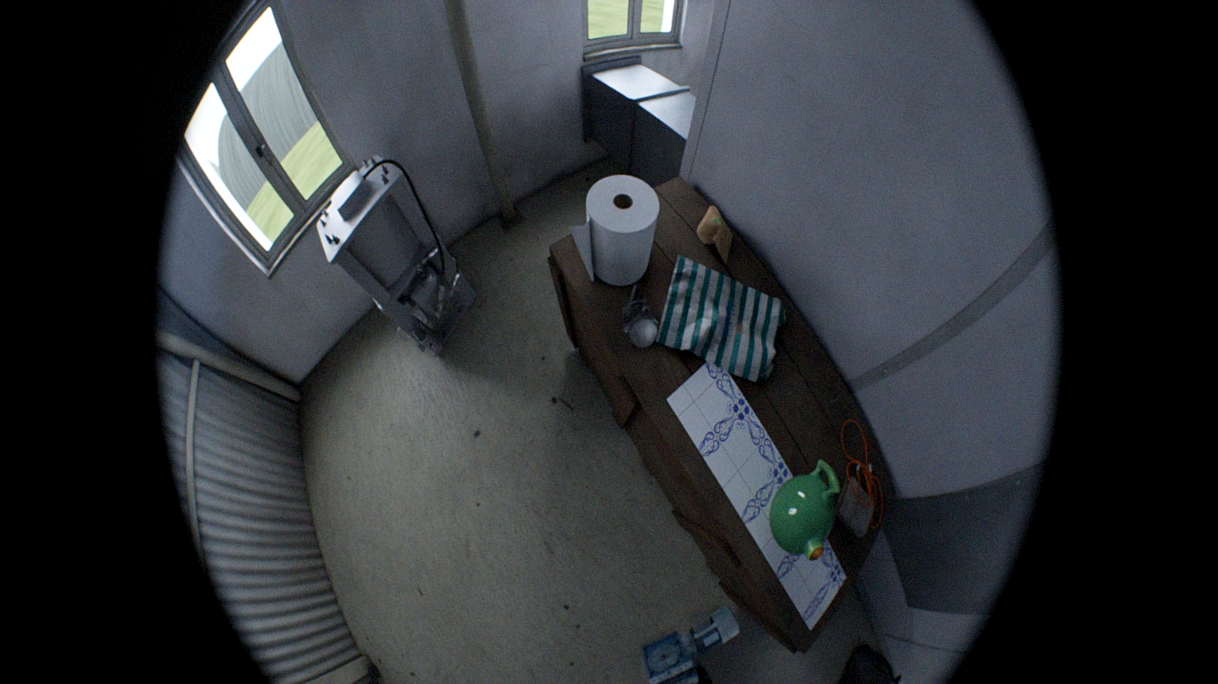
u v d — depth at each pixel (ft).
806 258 2.299
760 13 1.327
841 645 1.992
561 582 3.114
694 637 2.404
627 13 3.904
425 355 4.437
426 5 1.895
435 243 3.476
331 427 3.635
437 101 3.178
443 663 2.169
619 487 3.730
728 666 2.368
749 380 2.192
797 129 1.731
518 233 5.579
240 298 1.613
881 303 1.618
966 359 0.780
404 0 1.607
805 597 1.355
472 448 3.854
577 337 3.847
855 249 1.718
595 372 3.839
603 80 4.237
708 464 1.915
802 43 1.212
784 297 2.546
